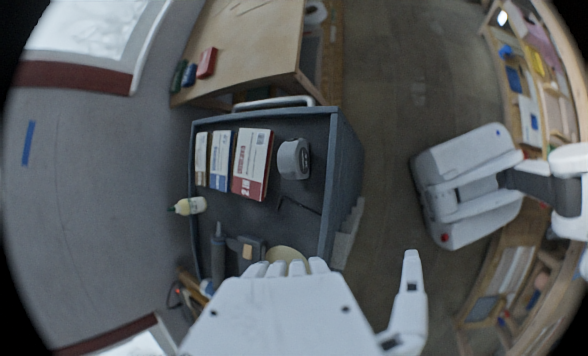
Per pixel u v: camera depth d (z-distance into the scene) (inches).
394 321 2.29
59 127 6.39
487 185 21.15
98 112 12.35
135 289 18.11
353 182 22.69
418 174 30.30
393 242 41.50
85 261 10.21
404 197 40.11
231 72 17.22
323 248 12.20
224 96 35.94
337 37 37.49
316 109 11.85
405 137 39.16
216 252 16.19
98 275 11.87
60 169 7.48
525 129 16.01
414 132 38.06
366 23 39.33
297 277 4.12
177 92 22.25
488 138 19.49
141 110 19.41
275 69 14.83
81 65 6.75
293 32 13.84
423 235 38.05
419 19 31.86
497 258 22.67
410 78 36.82
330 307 2.80
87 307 7.38
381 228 42.80
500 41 16.17
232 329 2.19
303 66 28.19
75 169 10.06
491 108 26.87
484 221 20.40
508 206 17.62
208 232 18.87
